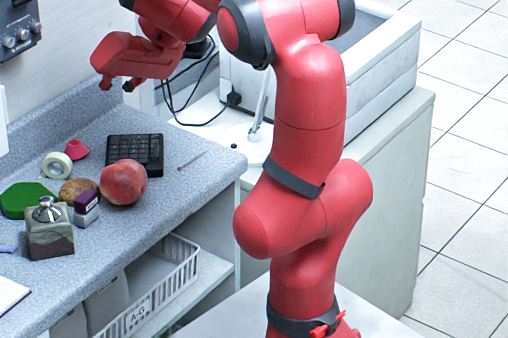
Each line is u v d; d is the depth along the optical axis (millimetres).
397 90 3083
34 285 2152
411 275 3461
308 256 2019
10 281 2139
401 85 3095
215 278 2637
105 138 2542
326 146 1862
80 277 2178
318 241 2011
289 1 1811
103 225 2304
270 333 2083
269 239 1890
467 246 3792
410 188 3237
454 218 3905
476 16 5060
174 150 2525
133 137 2521
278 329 2066
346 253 3008
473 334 3462
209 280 2630
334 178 1975
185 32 2161
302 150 1855
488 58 4777
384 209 3128
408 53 3068
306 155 1860
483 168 4149
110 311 2465
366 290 3202
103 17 2535
